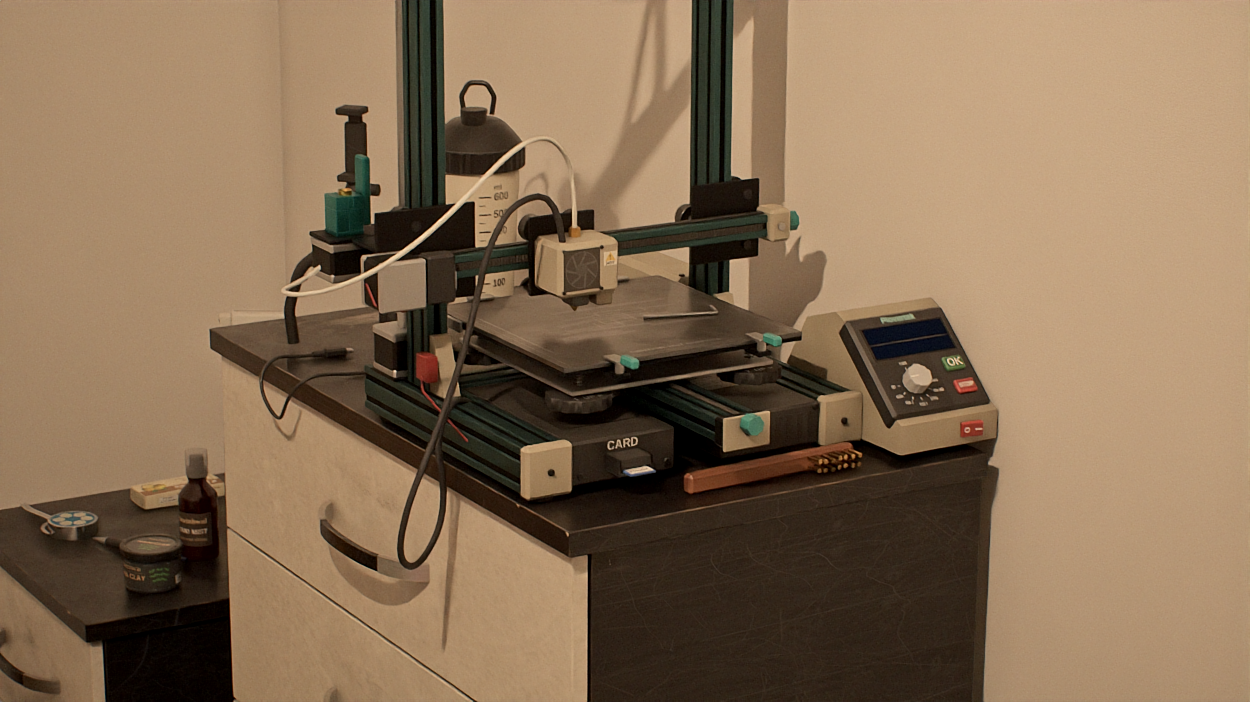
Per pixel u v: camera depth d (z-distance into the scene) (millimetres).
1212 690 2257
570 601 2261
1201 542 2245
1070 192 2328
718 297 2566
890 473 2386
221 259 3694
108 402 3657
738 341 2387
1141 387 2283
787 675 2389
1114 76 2261
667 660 2320
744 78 2727
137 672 3156
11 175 3518
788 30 2651
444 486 2396
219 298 3705
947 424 2422
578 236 2415
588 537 2241
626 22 2904
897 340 2448
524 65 3104
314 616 2716
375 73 3430
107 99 3560
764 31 2687
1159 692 2314
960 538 2454
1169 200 2224
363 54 3452
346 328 2831
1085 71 2291
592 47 2971
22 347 3578
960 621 2476
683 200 2854
